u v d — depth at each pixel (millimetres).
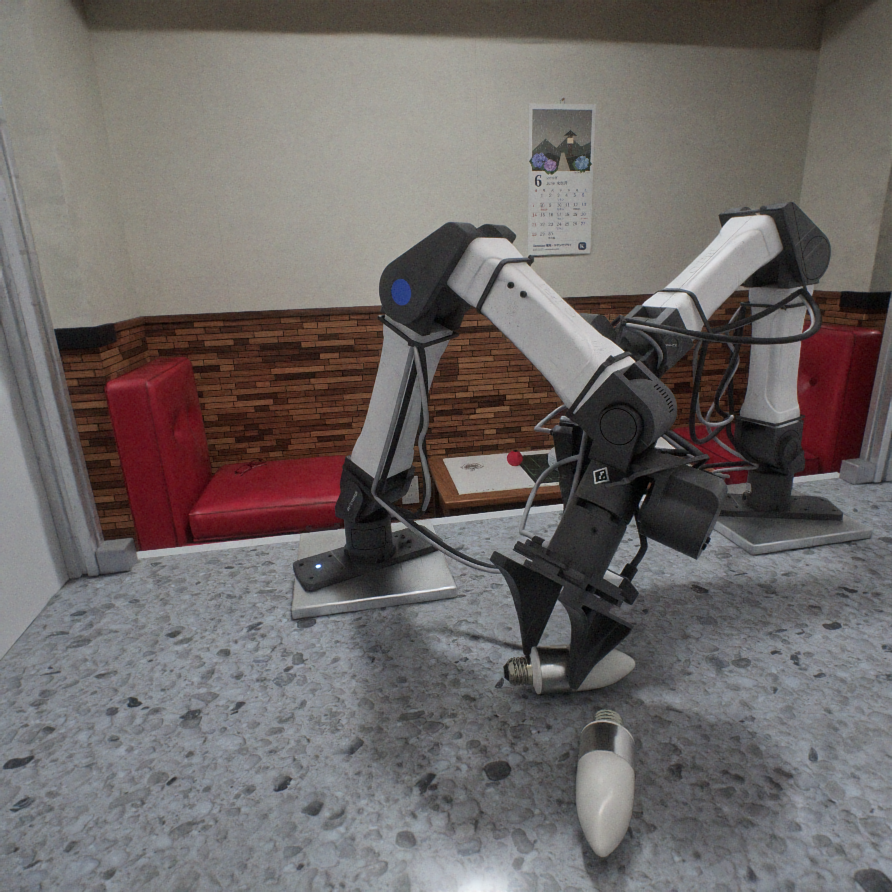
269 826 423
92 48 1749
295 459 2178
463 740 496
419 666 589
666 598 692
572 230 2156
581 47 1981
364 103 1921
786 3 2034
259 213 1967
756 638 614
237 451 2192
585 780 411
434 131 1983
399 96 1932
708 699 532
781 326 760
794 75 2130
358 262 2069
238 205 1948
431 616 673
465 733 503
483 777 459
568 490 625
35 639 650
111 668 599
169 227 1933
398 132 1965
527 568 539
